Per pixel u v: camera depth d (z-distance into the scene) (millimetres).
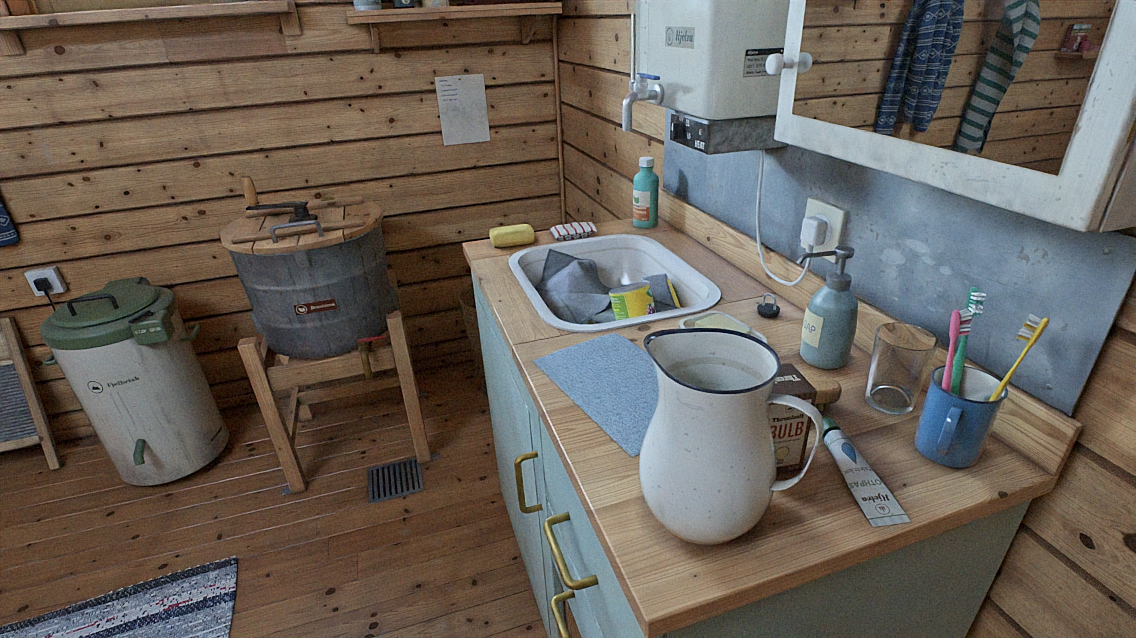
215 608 1491
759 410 506
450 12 1715
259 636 1425
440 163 2134
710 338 577
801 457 653
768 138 954
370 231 1666
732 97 890
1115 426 594
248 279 1603
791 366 653
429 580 1556
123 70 1716
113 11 1545
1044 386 639
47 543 1702
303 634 1427
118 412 1711
